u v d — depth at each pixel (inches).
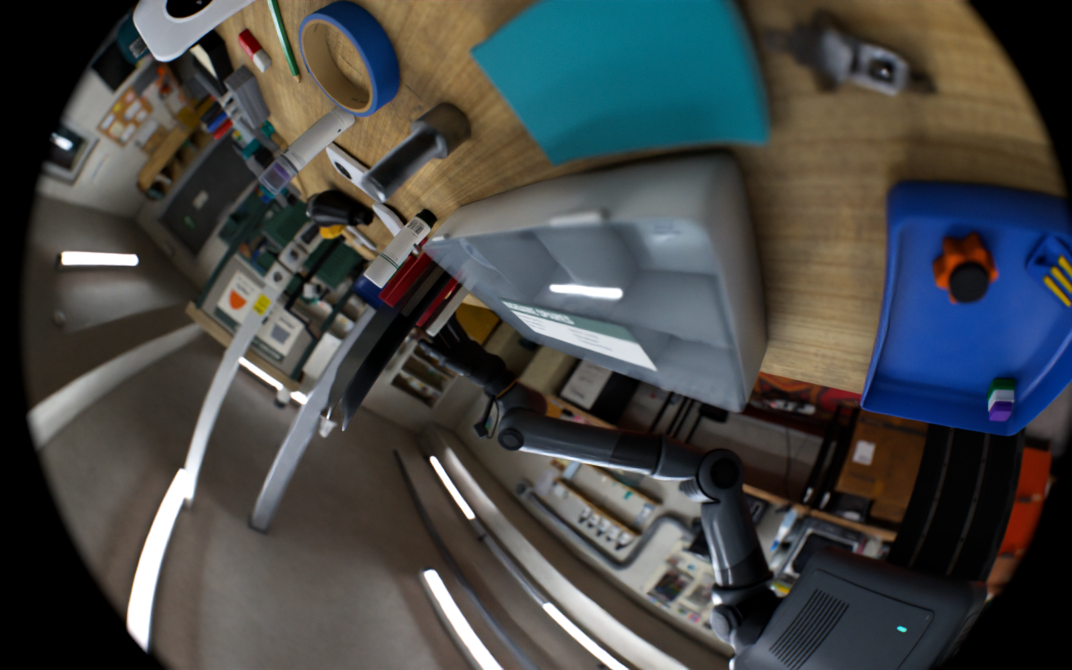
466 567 66.26
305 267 39.92
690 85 2.35
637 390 120.59
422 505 86.87
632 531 79.65
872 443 38.93
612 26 2.10
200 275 80.34
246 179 89.93
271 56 5.01
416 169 5.53
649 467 16.53
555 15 2.20
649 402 113.54
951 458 5.59
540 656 38.14
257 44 4.22
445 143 5.47
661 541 75.40
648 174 3.89
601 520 92.42
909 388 3.70
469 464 134.97
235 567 18.01
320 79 4.96
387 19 3.31
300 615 19.59
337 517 53.29
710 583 55.63
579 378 114.36
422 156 5.44
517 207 5.98
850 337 4.45
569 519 99.52
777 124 2.56
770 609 8.10
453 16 3.07
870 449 38.57
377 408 148.31
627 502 91.89
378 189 4.97
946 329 2.22
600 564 80.34
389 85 4.90
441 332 21.28
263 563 23.97
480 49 3.04
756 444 77.51
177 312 46.82
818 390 53.72
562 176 5.72
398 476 99.08
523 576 74.29
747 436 81.15
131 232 39.45
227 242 87.68
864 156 2.00
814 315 4.81
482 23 3.11
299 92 6.97
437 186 9.22
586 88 3.06
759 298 5.04
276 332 37.27
